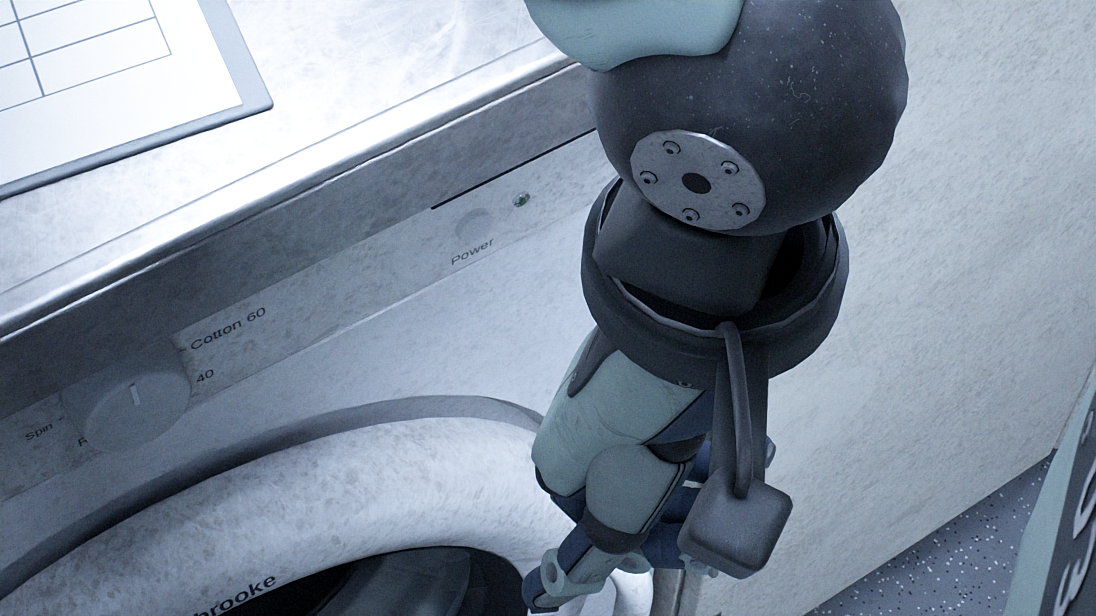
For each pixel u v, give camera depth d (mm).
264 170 577
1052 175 1040
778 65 384
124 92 593
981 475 1377
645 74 389
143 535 741
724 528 384
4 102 585
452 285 793
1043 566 227
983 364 1196
